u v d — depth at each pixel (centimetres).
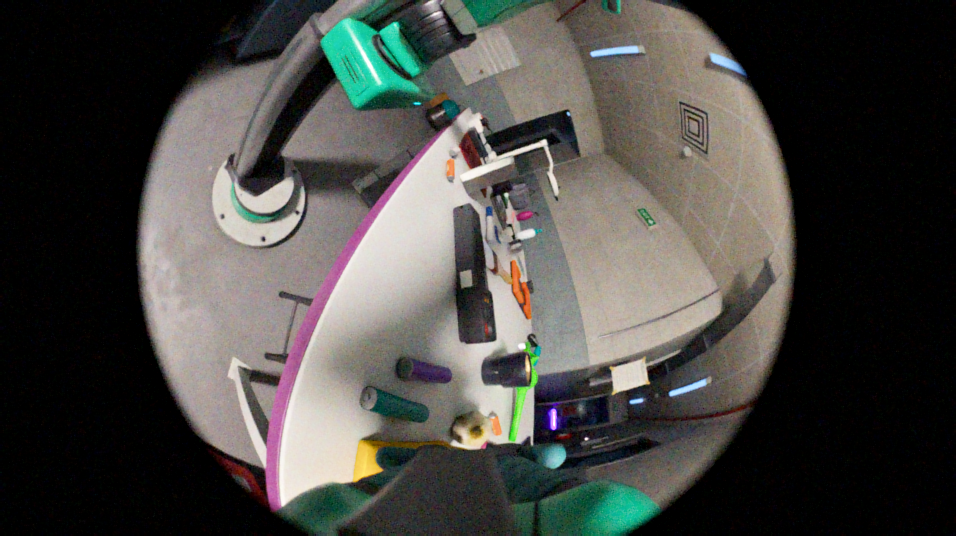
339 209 99.0
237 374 25.1
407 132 187.3
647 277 144.7
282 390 6.8
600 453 147.1
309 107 38.7
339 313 11.9
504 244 65.9
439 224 28.8
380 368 13.3
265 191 49.7
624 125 200.2
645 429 155.9
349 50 18.7
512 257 73.1
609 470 74.1
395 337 15.9
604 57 143.7
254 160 37.3
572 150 371.3
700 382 78.7
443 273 26.3
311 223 81.0
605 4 14.5
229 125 33.8
